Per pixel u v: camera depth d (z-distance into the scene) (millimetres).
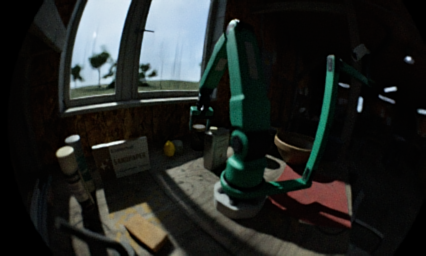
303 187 396
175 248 231
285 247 242
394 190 982
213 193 464
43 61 164
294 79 2652
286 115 2724
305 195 448
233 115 367
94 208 245
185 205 389
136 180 447
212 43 1053
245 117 333
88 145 482
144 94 785
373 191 1317
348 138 758
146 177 481
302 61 3066
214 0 924
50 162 272
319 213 342
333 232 244
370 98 4436
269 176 588
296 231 291
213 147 571
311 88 5085
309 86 4545
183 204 391
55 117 303
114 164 410
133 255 157
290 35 2111
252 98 342
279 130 988
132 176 462
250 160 349
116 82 626
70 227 61
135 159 480
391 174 1543
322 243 219
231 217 356
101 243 104
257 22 1274
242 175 347
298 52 2475
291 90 2653
